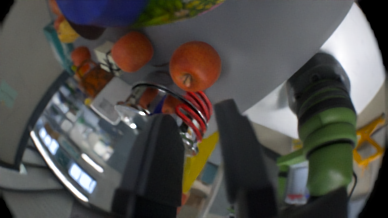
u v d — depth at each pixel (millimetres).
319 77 131
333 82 99
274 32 92
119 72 232
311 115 126
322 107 107
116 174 1140
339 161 60
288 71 116
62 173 2525
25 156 1608
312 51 78
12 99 145
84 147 3708
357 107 99
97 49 193
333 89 98
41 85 325
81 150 3576
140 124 236
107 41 210
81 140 3779
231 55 143
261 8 79
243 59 139
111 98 297
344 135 64
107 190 1026
